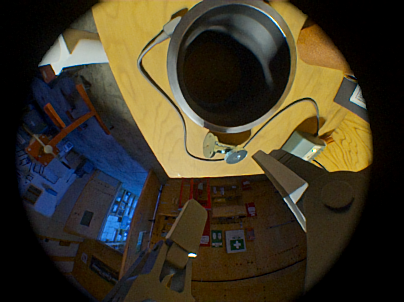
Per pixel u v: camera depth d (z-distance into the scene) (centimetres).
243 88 9.6
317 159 18.0
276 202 182.7
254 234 147.5
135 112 13.7
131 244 99.0
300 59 5.5
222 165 24.7
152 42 6.1
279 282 63.1
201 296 77.2
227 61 8.3
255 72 6.7
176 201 184.3
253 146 18.7
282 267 82.4
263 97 5.1
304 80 7.3
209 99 12.2
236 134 16.6
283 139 16.4
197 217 6.3
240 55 7.1
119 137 129.0
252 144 18.3
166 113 14.1
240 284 83.9
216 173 28.1
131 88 10.7
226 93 11.3
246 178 217.8
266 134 16.0
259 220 165.2
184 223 5.3
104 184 230.5
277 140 16.8
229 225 171.9
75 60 12.0
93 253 116.1
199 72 9.5
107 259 115.4
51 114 31.6
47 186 85.1
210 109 11.5
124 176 247.0
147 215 166.3
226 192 228.1
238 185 205.8
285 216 153.3
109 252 128.9
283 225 141.4
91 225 150.4
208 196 148.4
